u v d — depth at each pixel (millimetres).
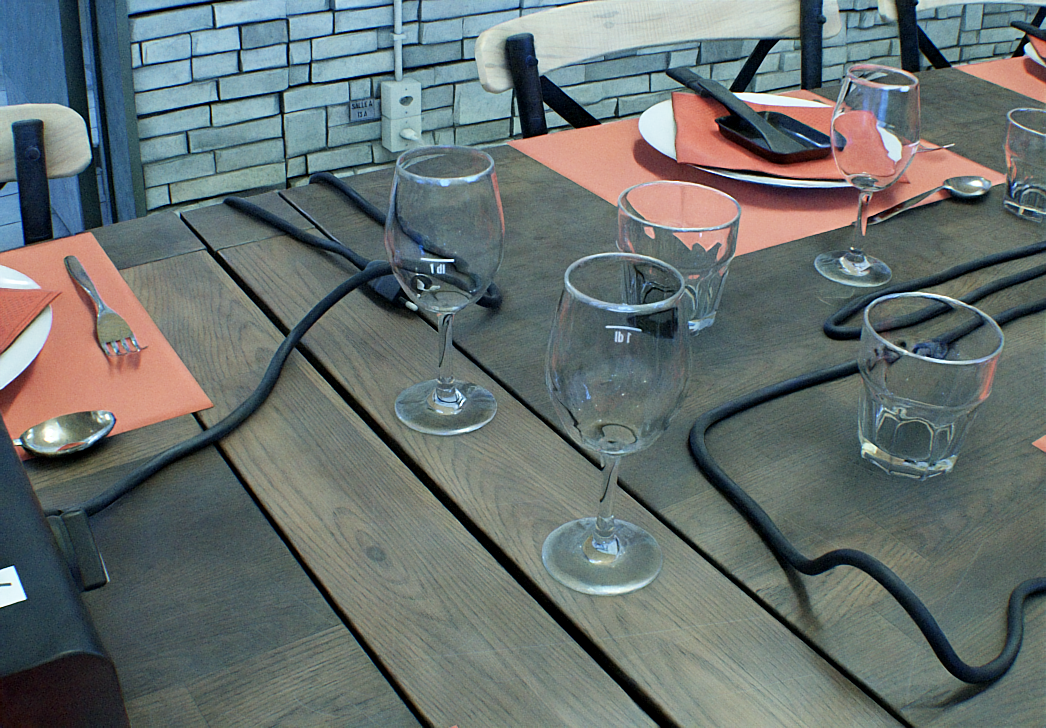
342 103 2518
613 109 2929
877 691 520
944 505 645
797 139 1131
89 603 554
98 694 380
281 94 2431
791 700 517
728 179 1064
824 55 3268
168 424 694
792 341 806
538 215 978
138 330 791
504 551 607
